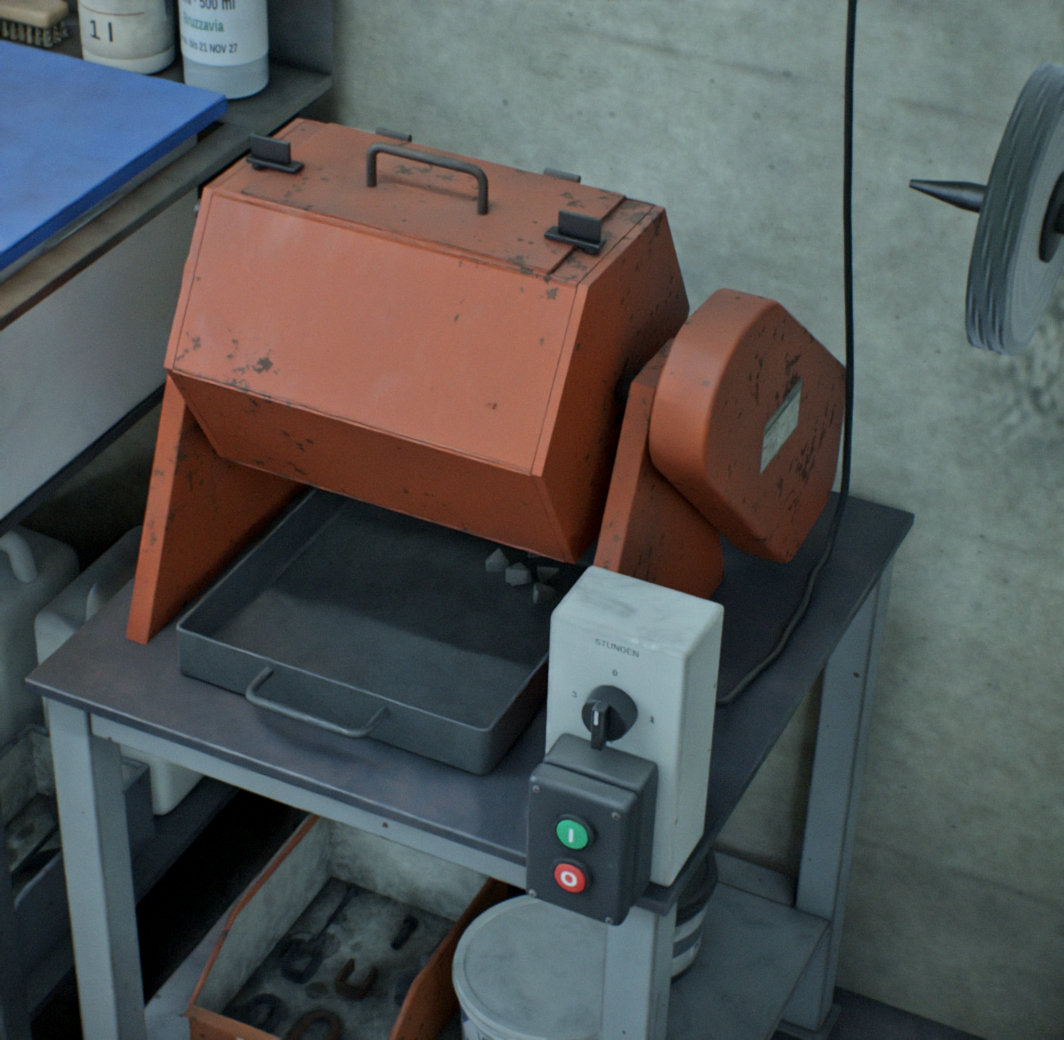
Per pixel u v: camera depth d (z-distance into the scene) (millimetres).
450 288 1664
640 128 2024
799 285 2034
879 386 2050
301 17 2085
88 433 1982
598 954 2045
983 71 1861
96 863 1943
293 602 1932
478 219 1694
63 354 1911
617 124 2032
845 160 1843
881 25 1880
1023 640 2117
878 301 2007
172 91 2003
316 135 1797
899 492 2096
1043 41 1827
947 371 2012
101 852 1934
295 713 1764
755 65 1946
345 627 1907
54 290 1795
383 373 1684
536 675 1801
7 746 2320
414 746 1780
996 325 1615
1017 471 2032
